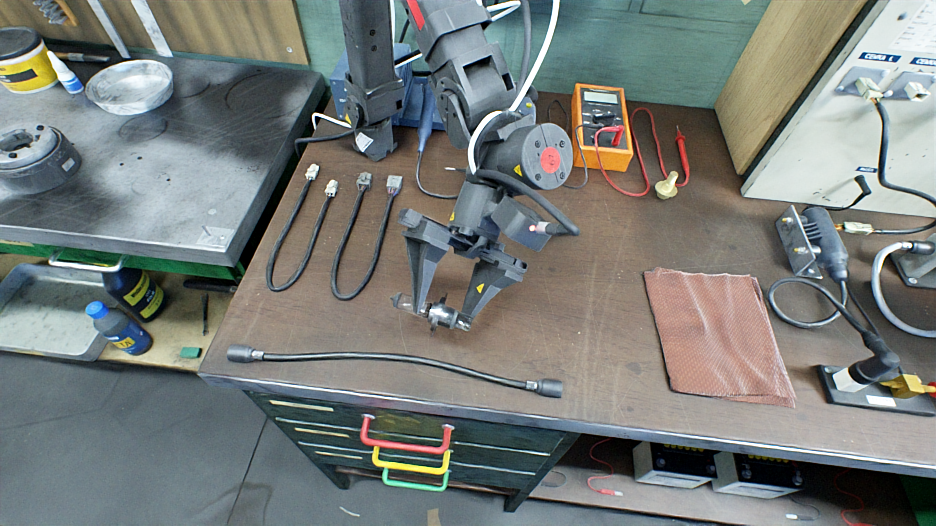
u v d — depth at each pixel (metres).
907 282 0.652
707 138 0.832
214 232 0.668
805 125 0.629
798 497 1.092
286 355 0.541
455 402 0.527
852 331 0.605
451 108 0.456
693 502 1.076
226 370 0.538
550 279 0.634
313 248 0.648
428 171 0.750
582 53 0.836
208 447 1.289
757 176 0.709
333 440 0.753
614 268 0.649
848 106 0.600
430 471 0.698
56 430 1.299
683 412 0.531
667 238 0.687
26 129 0.703
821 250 0.636
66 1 0.848
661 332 0.586
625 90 0.884
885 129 0.525
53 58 0.799
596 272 0.644
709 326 0.592
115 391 1.370
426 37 0.447
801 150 0.662
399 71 0.767
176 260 0.748
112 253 0.753
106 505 1.195
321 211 0.678
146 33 0.882
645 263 0.657
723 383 0.537
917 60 0.544
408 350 0.562
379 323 0.582
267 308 0.588
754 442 0.516
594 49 0.827
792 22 0.665
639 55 0.827
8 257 1.398
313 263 0.633
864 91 0.554
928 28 0.515
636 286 0.633
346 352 0.549
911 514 1.080
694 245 0.681
